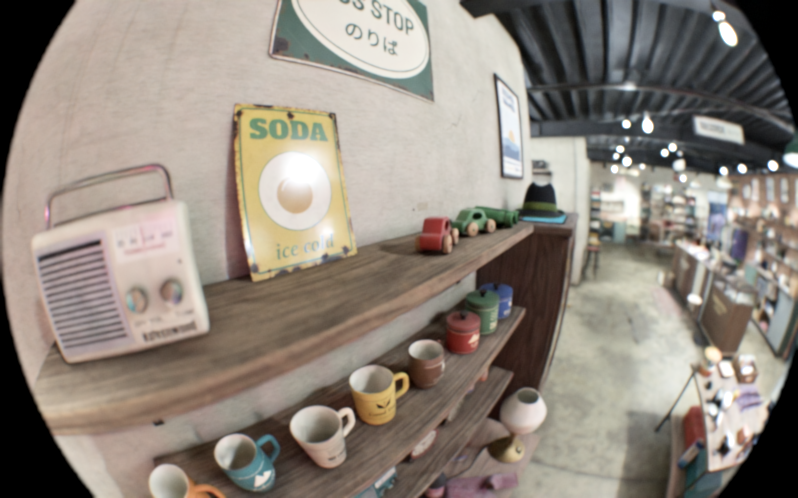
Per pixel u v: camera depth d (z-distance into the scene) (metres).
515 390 0.933
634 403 1.276
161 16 0.138
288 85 0.360
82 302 0.072
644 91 1.379
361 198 0.522
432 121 0.685
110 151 0.153
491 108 1.017
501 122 1.069
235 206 0.329
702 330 1.574
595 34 0.975
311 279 0.331
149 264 0.130
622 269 4.577
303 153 0.391
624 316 2.737
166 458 0.166
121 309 0.106
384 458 0.305
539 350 0.846
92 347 0.073
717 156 2.126
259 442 0.241
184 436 0.224
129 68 0.136
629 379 1.590
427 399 0.447
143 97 0.176
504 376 0.844
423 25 0.602
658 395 1.194
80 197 0.120
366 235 0.543
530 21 1.070
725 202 3.593
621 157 4.490
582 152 3.668
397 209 0.610
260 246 0.330
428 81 0.645
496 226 0.697
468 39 0.832
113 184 0.168
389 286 0.303
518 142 1.329
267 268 0.335
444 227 0.483
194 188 0.274
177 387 0.101
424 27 0.606
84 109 0.091
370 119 0.514
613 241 7.049
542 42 1.290
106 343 0.088
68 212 0.102
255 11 0.266
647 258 5.047
